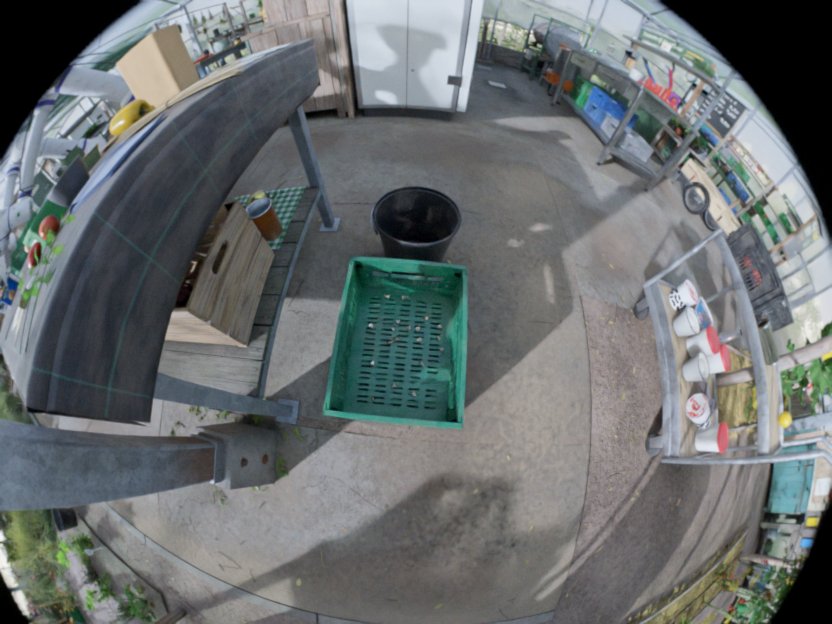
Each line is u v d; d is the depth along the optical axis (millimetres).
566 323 895
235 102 196
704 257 1093
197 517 720
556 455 785
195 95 155
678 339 678
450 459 790
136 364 191
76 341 104
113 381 157
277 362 860
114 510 676
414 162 1102
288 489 763
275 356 865
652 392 827
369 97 1078
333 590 678
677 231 1122
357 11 405
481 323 891
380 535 733
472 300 911
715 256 1131
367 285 738
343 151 1139
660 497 712
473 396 834
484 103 1377
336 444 800
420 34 582
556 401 828
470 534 731
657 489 724
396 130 1198
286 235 693
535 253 968
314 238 979
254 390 587
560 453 786
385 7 386
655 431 787
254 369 598
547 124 1341
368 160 1109
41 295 74
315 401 830
